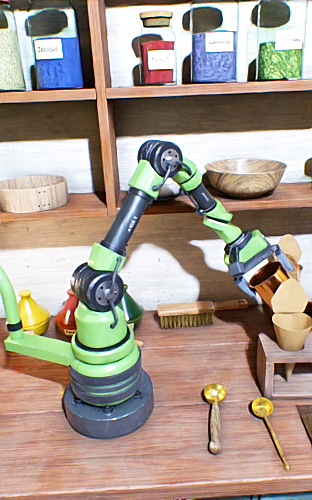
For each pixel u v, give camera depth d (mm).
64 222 1131
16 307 839
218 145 1071
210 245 1172
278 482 708
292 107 1043
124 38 972
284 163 993
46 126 1038
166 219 1139
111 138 933
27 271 1180
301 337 835
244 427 811
